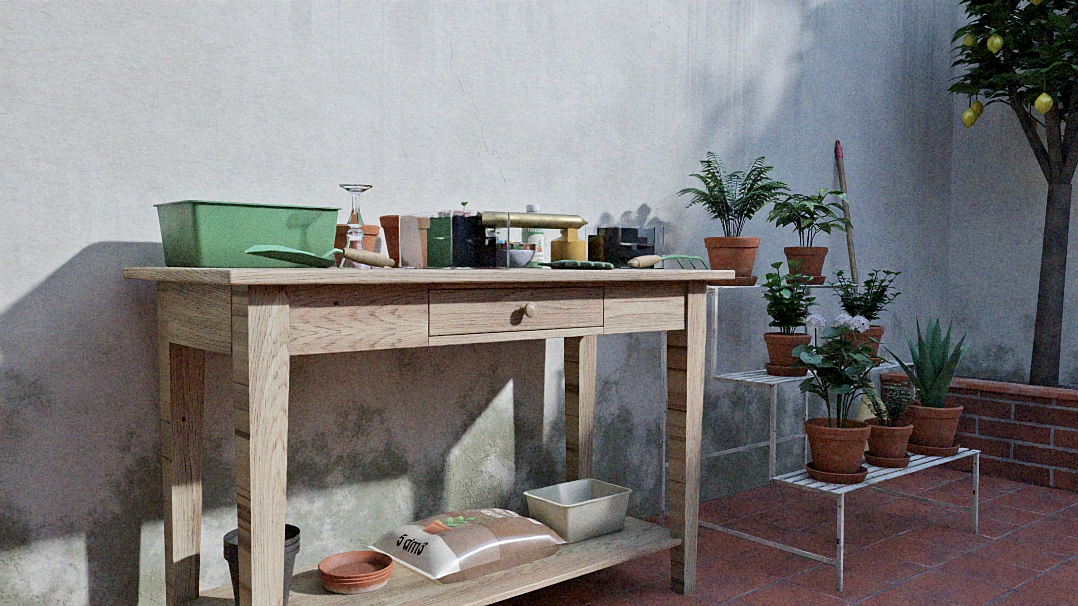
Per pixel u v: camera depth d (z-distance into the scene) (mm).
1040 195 3825
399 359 2194
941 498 3089
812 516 2845
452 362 2299
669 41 2804
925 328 4002
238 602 1653
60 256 1695
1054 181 3396
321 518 2072
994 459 3411
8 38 1630
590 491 2323
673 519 2171
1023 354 3890
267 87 1947
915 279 3924
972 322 4050
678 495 2155
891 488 3216
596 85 2602
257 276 1356
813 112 3350
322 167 2039
